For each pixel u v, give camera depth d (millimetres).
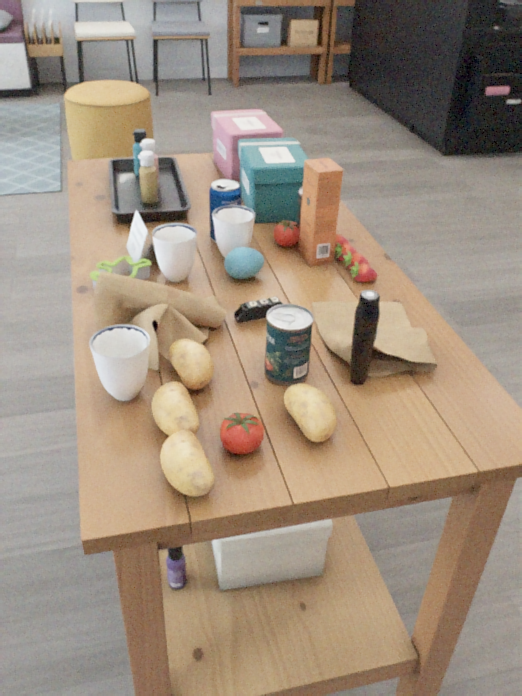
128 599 868
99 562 1621
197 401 943
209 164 1727
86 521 761
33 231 3107
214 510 781
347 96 5269
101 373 897
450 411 942
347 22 5645
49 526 1706
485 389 986
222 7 5341
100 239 1352
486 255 3051
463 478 847
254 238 1384
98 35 4754
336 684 1180
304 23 5248
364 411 936
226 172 1631
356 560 1363
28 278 2745
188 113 4747
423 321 1135
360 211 3415
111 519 765
